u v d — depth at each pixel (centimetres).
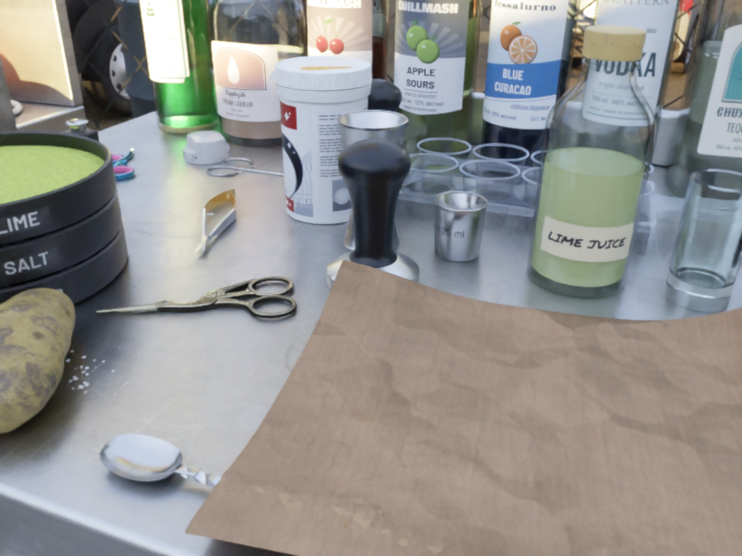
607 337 37.0
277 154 66.4
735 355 34.9
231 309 39.7
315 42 62.6
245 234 49.2
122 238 43.9
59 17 85.7
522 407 31.5
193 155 63.3
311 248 47.2
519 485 27.1
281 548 23.0
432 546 23.5
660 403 31.8
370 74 48.3
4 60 91.8
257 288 42.0
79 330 37.5
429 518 25.1
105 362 34.8
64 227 41.8
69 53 88.2
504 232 49.9
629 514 25.8
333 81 45.8
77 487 27.0
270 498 25.3
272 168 62.5
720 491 26.9
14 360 29.5
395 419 30.7
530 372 34.0
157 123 76.3
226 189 57.5
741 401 32.0
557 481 27.3
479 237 45.2
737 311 36.0
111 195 41.8
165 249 46.9
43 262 37.5
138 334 37.2
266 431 29.8
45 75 90.3
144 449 28.7
